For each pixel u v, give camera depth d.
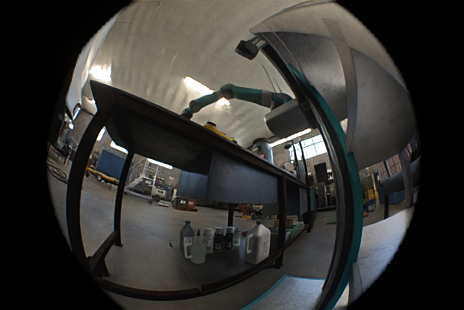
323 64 0.156
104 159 2.801
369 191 1.574
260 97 0.491
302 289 0.129
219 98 0.599
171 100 4.563
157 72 2.934
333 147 0.188
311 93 0.265
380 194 0.732
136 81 2.959
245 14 1.051
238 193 0.500
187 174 0.671
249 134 7.250
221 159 0.490
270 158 0.731
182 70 3.116
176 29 1.342
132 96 0.212
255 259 0.436
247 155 0.553
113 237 0.236
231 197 0.466
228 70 3.230
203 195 0.405
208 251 0.540
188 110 0.584
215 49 2.381
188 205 4.046
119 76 2.184
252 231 0.556
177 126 0.335
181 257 0.408
